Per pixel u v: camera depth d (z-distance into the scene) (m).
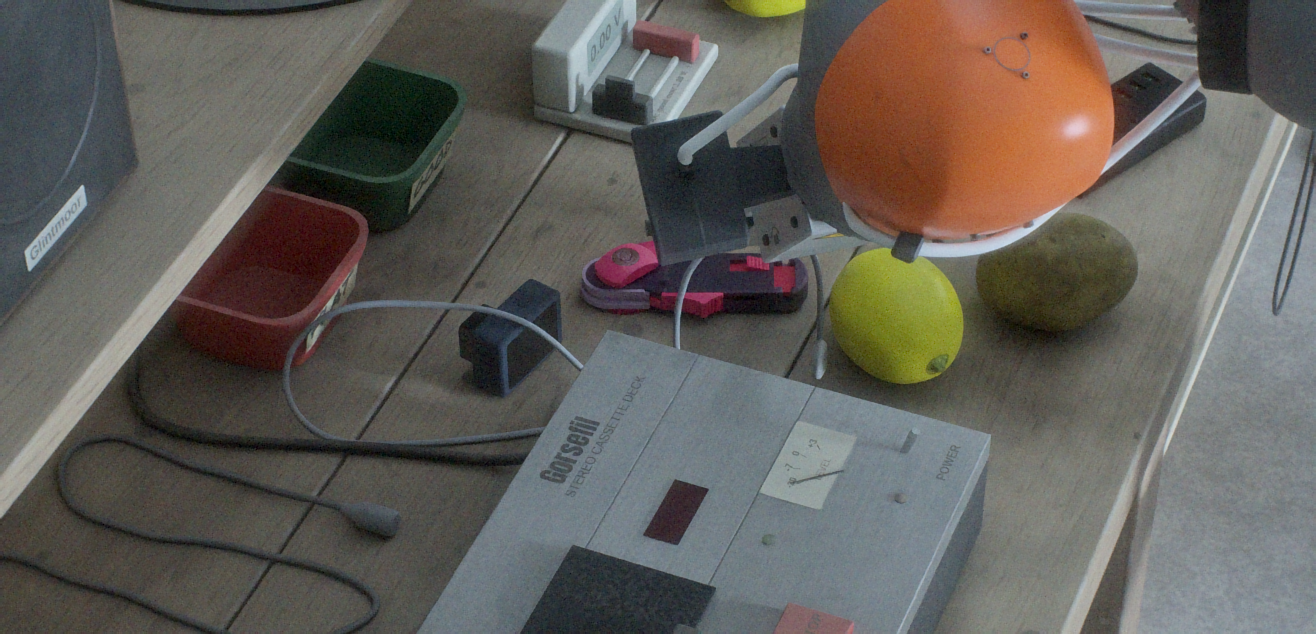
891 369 1.736
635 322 1.818
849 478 1.597
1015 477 1.716
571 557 1.555
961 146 1.257
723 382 1.653
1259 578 2.816
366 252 1.868
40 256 1.317
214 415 1.760
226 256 1.840
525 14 2.053
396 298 1.836
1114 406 1.759
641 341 1.679
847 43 1.295
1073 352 1.794
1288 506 2.886
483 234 1.880
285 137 1.420
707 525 1.572
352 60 1.471
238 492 1.712
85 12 1.301
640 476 1.599
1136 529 2.050
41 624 1.638
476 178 1.921
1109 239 1.769
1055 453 1.730
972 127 1.256
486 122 1.965
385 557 1.674
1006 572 1.660
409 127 1.928
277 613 1.643
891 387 1.772
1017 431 1.744
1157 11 1.380
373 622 1.637
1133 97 1.940
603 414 1.635
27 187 1.292
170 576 1.664
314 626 1.635
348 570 1.666
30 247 1.307
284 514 1.699
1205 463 2.931
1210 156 1.932
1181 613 2.784
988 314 1.820
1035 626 1.630
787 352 1.797
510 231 1.883
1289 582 2.812
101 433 1.749
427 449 1.726
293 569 1.667
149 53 1.462
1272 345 3.057
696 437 1.621
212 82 1.444
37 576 1.664
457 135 1.955
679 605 1.544
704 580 1.542
